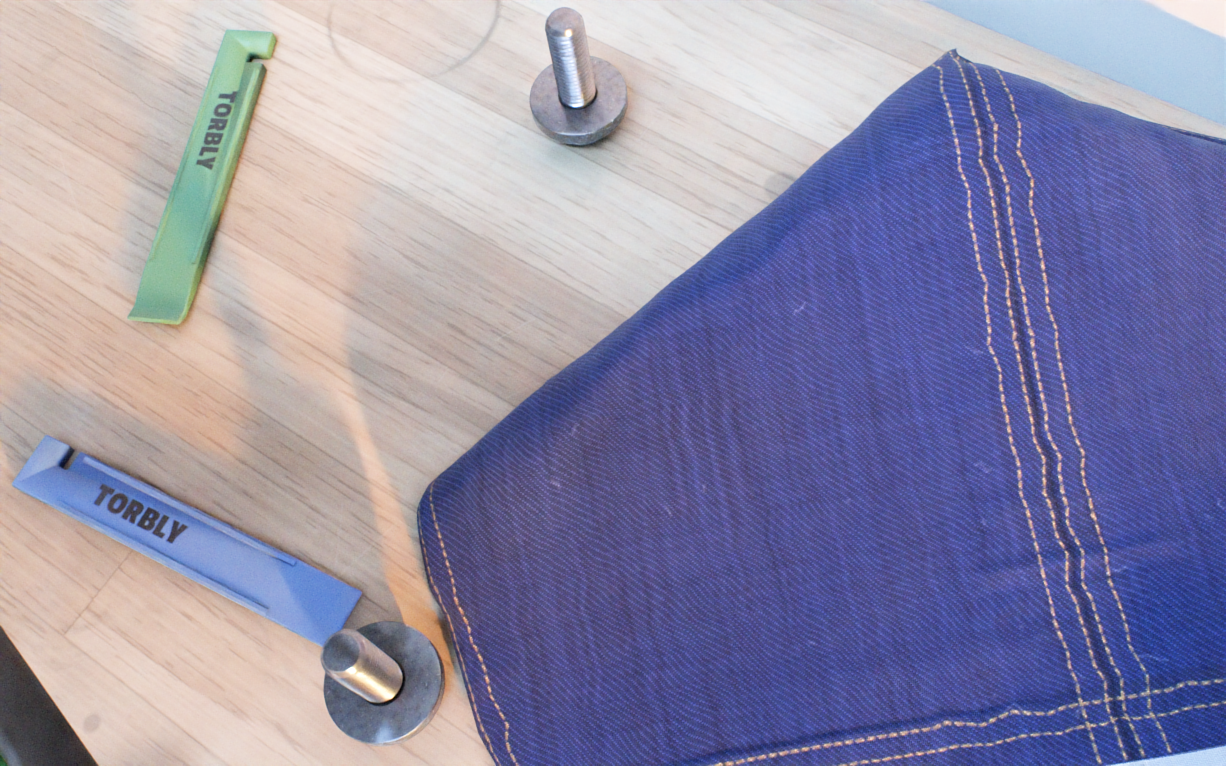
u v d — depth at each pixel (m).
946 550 0.323
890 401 0.332
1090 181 0.325
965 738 0.308
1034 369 0.326
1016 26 0.411
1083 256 0.326
